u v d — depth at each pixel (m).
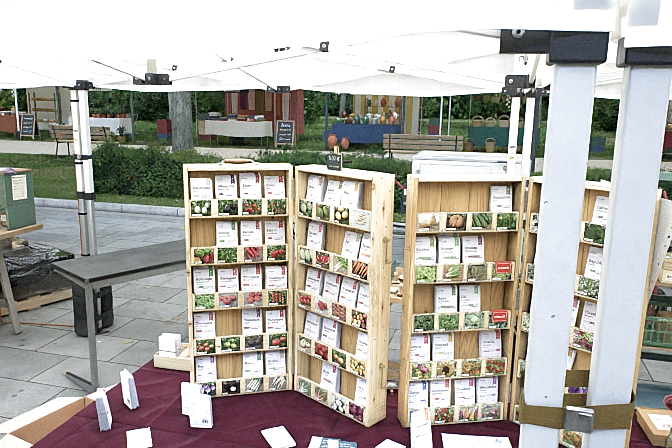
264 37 0.739
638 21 0.669
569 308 0.732
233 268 2.111
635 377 1.722
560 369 0.749
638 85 0.693
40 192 10.385
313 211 1.992
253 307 2.093
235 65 2.369
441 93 3.666
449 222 1.830
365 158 9.472
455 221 1.833
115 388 2.176
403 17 0.680
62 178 12.219
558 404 0.758
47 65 3.959
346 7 0.694
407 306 1.873
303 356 2.178
